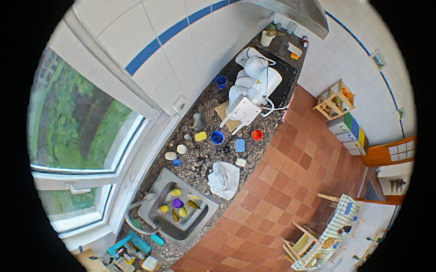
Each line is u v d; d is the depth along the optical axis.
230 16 0.517
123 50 0.220
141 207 0.737
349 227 0.608
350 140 1.495
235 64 1.023
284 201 1.571
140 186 0.738
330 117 1.695
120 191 0.609
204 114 0.915
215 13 0.415
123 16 0.140
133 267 0.470
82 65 0.145
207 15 0.391
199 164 0.836
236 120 0.891
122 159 0.569
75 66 0.121
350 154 1.716
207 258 1.309
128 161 0.602
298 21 0.271
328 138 1.796
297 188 1.613
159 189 0.782
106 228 0.461
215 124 0.899
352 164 1.662
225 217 1.526
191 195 0.907
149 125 0.652
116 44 0.186
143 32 0.235
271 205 1.563
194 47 0.497
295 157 1.726
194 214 0.910
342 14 0.410
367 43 0.397
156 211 0.856
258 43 1.105
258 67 0.432
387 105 0.569
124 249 0.574
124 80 0.356
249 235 1.443
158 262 0.586
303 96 1.969
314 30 0.259
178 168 0.827
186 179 0.811
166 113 0.736
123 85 0.348
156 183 0.792
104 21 0.103
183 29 0.359
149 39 0.274
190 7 0.291
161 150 0.803
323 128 1.838
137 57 0.283
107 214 0.518
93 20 0.072
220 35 0.595
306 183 1.626
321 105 1.822
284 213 1.521
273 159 1.722
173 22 0.296
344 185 1.566
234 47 0.870
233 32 0.684
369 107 0.993
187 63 0.540
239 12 0.544
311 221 1.444
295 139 1.790
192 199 0.944
